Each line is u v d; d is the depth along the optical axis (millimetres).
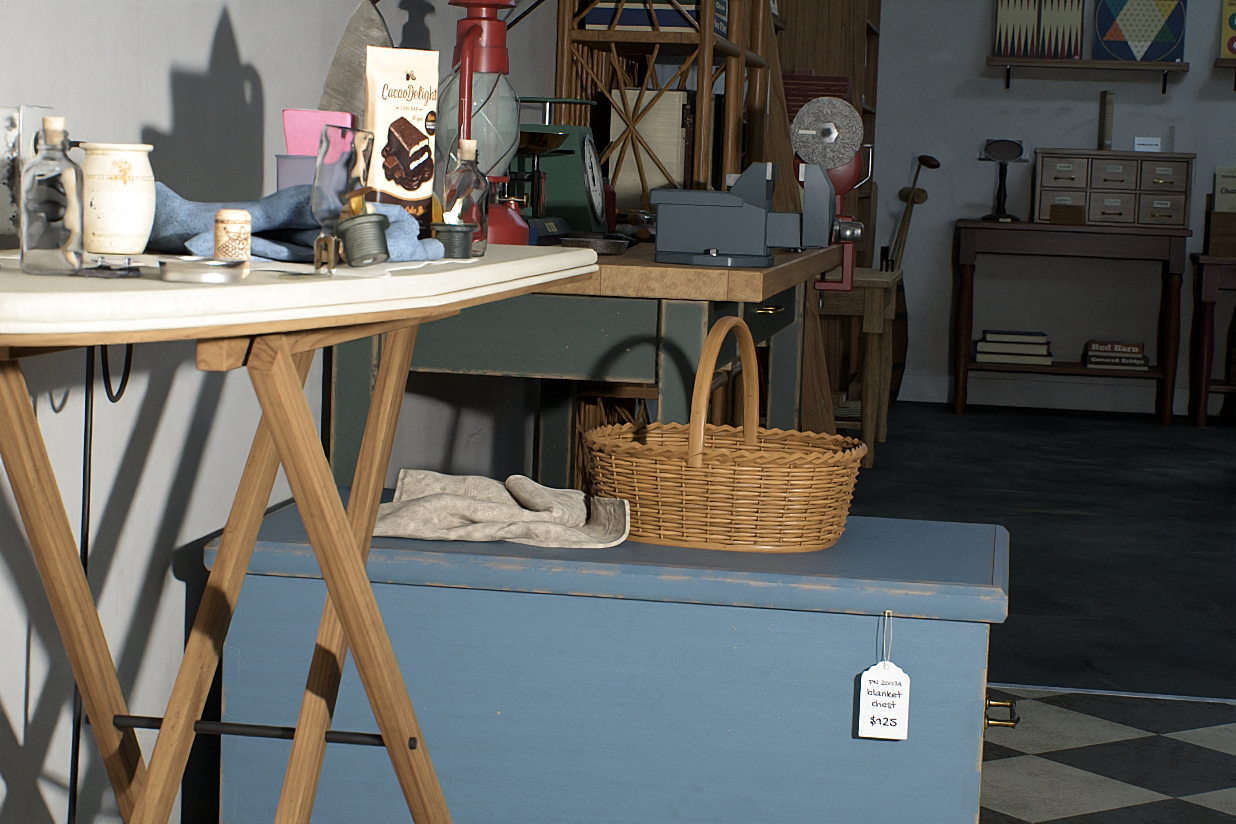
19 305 1368
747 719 2503
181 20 2593
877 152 10041
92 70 2352
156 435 2585
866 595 2453
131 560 2531
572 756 2536
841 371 8729
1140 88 9847
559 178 3929
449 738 2556
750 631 2493
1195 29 9791
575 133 3920
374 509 2127
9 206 2113
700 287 3032
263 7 2870
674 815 2525
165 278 1547
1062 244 9470
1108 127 9557
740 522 2595
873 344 7692
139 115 2484
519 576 2510
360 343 3141
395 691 1939
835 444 2760
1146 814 3610
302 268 1783
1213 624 5201
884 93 10014
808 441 2783
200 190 2683
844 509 2679
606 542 2601
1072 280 9962
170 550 2649
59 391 2313
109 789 2503
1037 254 9491
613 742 2528
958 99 9968
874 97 9469
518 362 3130
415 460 3736
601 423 5233
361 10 2314
